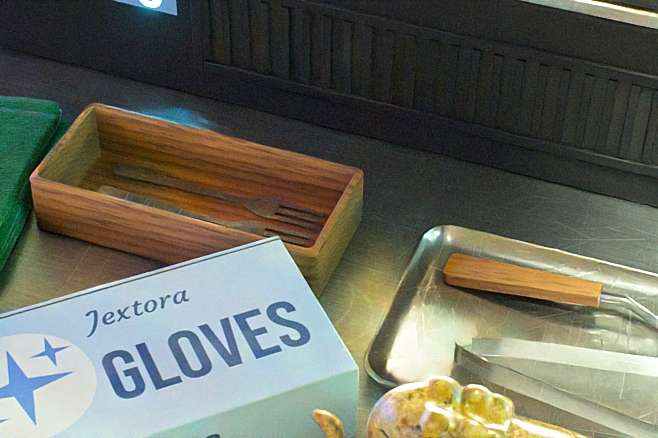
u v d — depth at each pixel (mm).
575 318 994
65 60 1186
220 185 1084
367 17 1054
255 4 1085
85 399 866
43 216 1043
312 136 1131
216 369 883
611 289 1013
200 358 889
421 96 1085
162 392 870
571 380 955
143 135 1082
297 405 884
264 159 1056
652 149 1042
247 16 1091
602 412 924
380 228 1059
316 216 1062
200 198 1074
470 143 1097
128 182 1085
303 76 1108
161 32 1133
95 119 1088
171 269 942
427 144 1112
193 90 1159
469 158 1106
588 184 1084
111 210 1015
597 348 975
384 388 954
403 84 1084
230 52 1119
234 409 864
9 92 1164
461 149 1104
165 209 1061
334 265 1022
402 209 1074
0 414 858
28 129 1097
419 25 1044
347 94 1106
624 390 950
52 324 908
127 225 1019
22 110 1112
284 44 1095
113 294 926
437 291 1010
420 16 1042
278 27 1091
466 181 1096
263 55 1109
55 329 905
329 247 998
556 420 932
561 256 1025
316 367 885
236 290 930
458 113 1083
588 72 1019
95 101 1157
